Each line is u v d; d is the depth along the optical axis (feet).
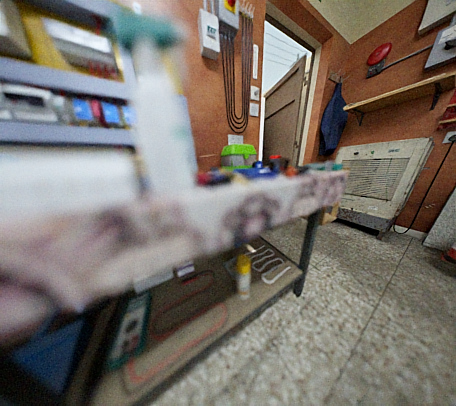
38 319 0.426
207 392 1.318
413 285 2.317
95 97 1.580
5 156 0.410
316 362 1.483
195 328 1.350
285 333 1.745
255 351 1.590
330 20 3.475
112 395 0.972
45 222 0.378
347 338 1.670
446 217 3.042
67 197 0.460
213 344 1.268
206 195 0.624
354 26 4.021
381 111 3.827
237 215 0.749
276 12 3.062
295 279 1.904
